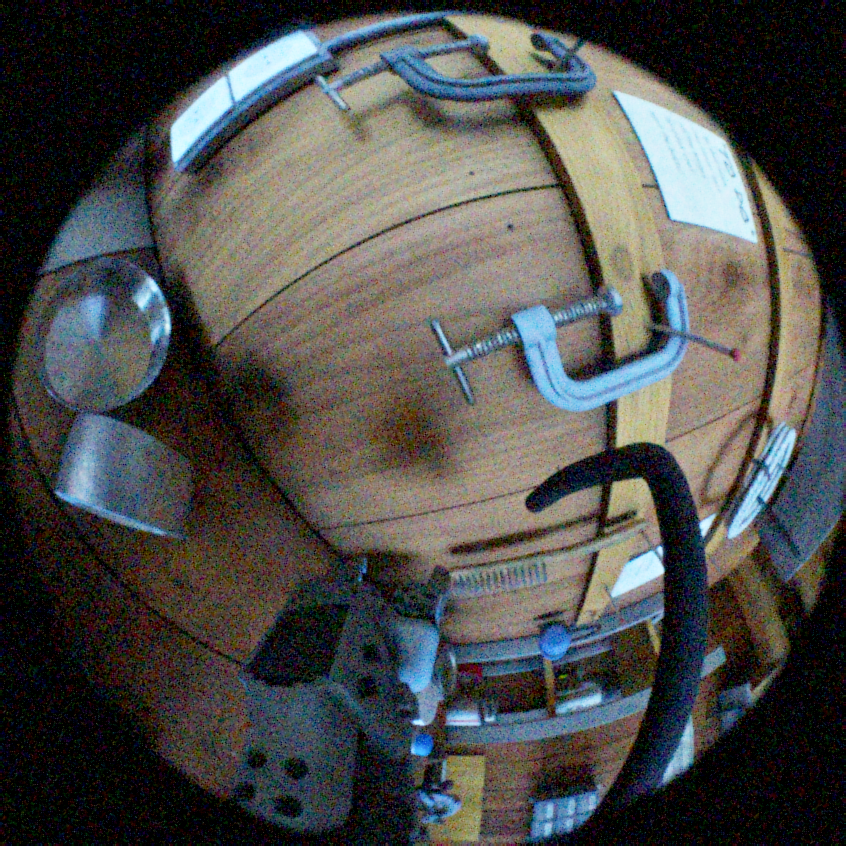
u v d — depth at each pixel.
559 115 0.065
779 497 0.234
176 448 0.170
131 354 0.117
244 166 0.102
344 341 0.198
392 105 0.083
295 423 0.244
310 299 0.179
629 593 0.462
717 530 0.296
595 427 0.222
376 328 0.191
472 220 0.142
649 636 0.424
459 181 0.125
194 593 0.137
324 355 0.205
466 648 0.643
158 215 0.103
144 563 0.102
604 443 0.231
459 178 0.124
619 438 0.202
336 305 0.182
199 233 0.133
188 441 0.186
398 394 0.221
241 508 0.232
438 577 0.144
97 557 0.062
